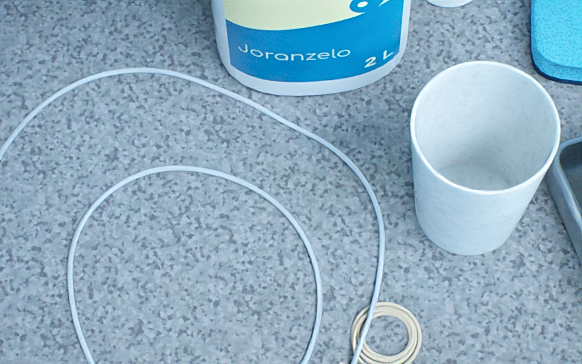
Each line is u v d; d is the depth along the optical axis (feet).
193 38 2.791
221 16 2.552
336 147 2.687
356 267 2.586
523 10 2.802
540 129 2.416
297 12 2.441
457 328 2.534
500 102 2.464
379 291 2.566
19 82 2.758
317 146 2.688
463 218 2.404
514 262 2.584
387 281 2.574
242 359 2.519
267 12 2.447
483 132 2.560
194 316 2.554
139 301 2.567
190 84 2.749
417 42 2.777
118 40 2.793
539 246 2.596
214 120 2.716
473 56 2.762
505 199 2.315
